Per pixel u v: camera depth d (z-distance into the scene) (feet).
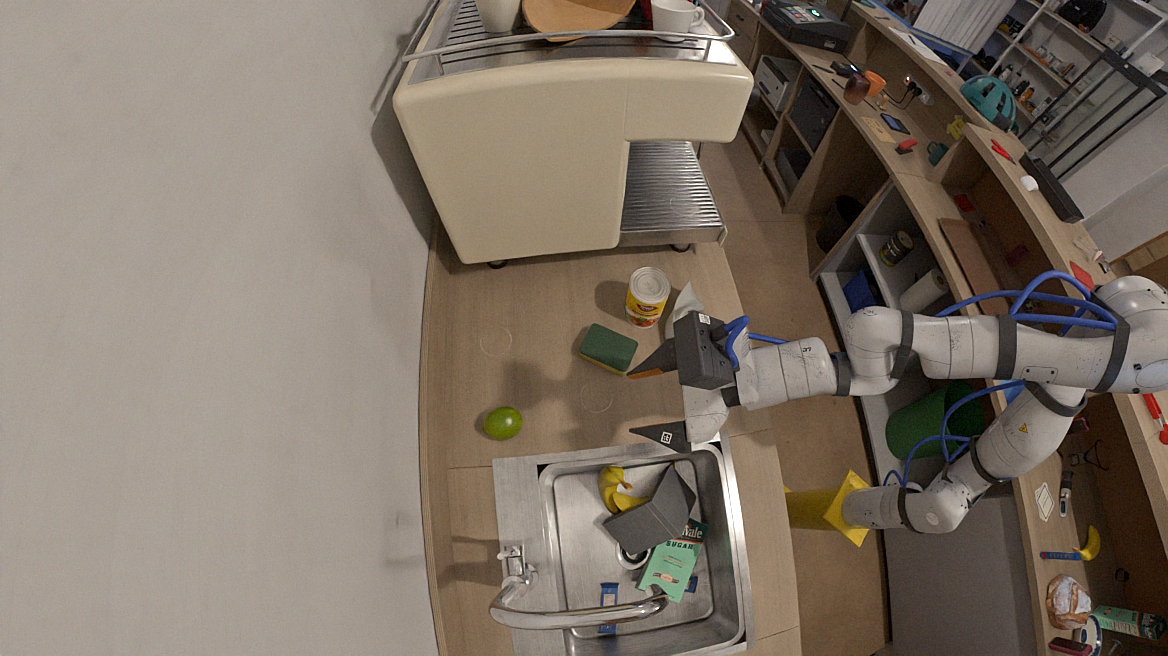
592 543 2.451
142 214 0.418
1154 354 0.425
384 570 1.266
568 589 2.323
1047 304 2.780
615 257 2.686
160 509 0.416
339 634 0.854
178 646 0.352
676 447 1.527
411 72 1.267
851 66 4.525
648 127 1.534
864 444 5.113
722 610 2.083
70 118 0.248
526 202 1.911
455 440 2.198
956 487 1.424
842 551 4.498
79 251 0.298
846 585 4.287
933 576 3.191
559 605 1.889
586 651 1.948
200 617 0.424
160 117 0.417
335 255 1.245
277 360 0.887
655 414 2.277
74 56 0.228
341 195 1.271
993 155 2.489
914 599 3.429
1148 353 0.437
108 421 0.344
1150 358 0.435
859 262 5.650
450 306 2.530
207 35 0.474
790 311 5.970
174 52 0.405
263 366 0.822
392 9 1.489
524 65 1.245
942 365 0.984
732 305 2.560
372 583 1.150
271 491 0.770
